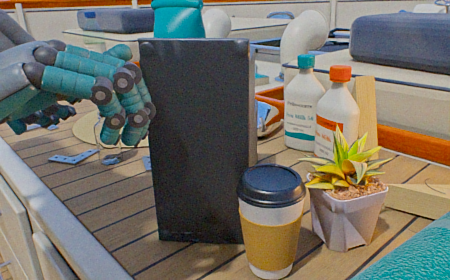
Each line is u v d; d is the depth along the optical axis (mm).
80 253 424
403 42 718
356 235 402
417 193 456
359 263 389
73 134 782
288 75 873
